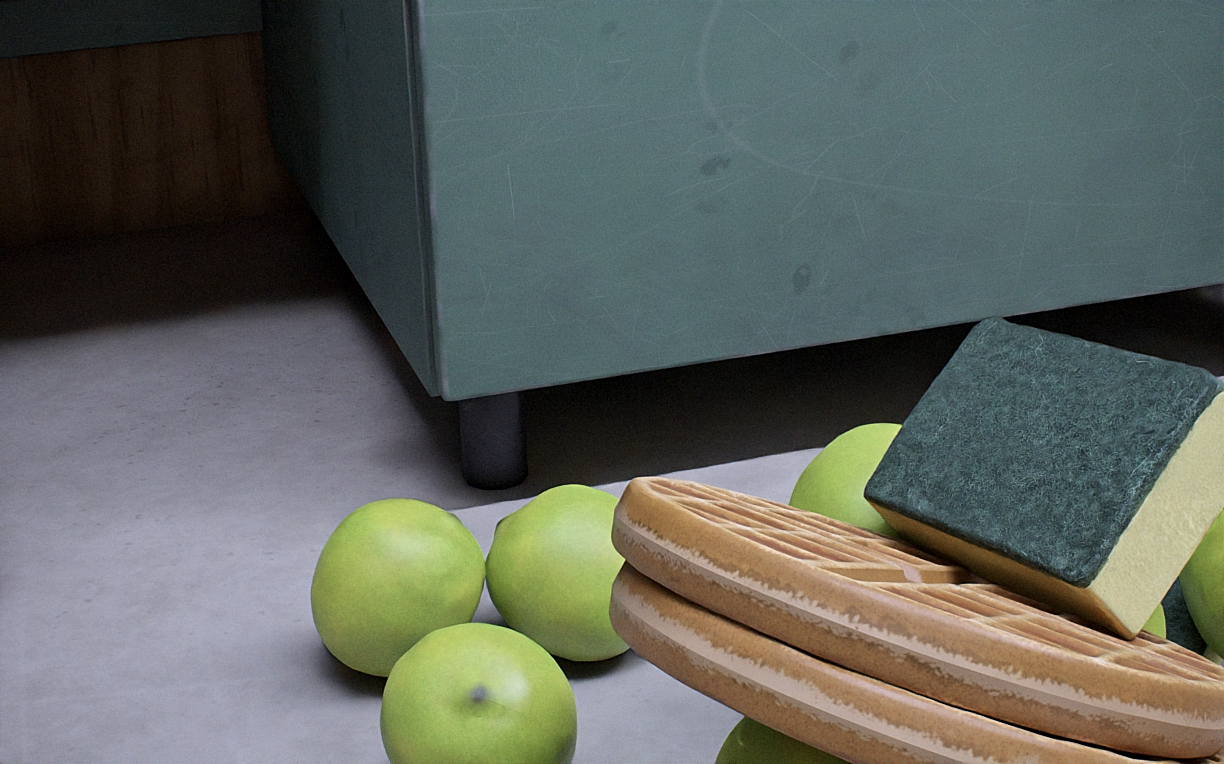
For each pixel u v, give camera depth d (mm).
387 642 618
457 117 697
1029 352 504
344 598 616
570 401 906
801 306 783
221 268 1146
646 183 735
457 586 624
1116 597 443
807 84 743
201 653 670
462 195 710
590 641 632
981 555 482
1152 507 443
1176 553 451
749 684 378
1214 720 389
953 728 360
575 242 734
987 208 797
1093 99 795
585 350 754
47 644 678
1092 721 366
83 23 1124
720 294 767
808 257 775
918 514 494
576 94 710
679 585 398
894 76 756
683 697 631
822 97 748
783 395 905
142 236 1225
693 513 406
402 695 532
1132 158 814
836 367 941
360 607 613
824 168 761
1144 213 829
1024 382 496
